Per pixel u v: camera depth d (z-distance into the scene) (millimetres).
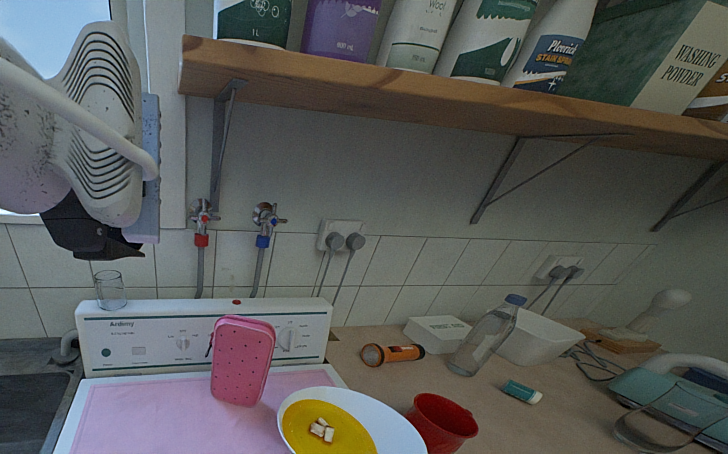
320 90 366
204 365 628
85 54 121
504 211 729
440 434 444
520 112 393
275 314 613
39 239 571
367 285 791
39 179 132
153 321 567
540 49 429
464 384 669
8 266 592
